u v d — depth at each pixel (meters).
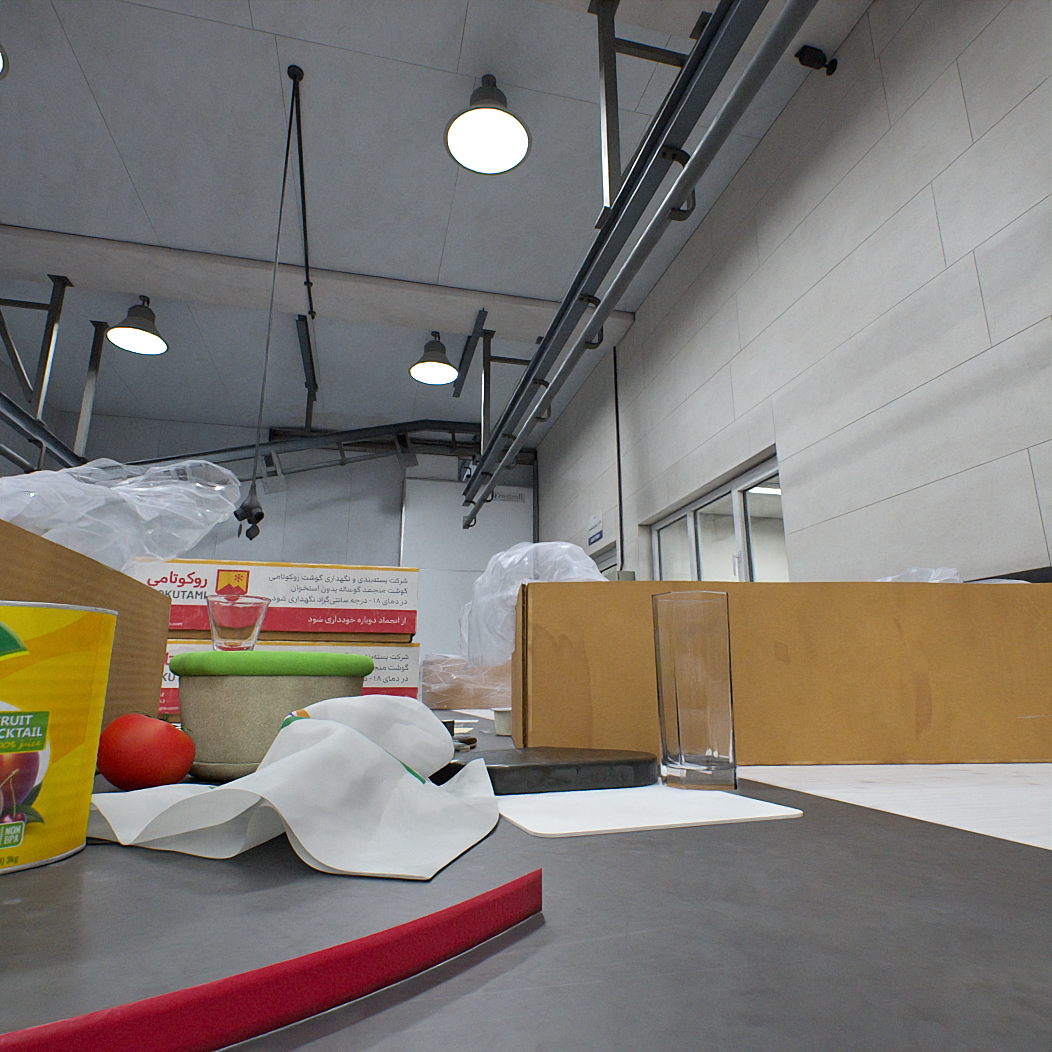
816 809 0.375
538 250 4.866
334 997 0.143
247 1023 0.130
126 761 0.408
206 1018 0.126
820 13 3.081
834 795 0.424
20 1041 0.109
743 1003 0.145
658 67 3.435
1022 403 2.226
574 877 0.242
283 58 3.379
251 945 0.179
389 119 3.743
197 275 5.015
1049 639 0.623
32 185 4.224
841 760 0.587
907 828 0.324
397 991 0.151
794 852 0.278
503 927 0.187
